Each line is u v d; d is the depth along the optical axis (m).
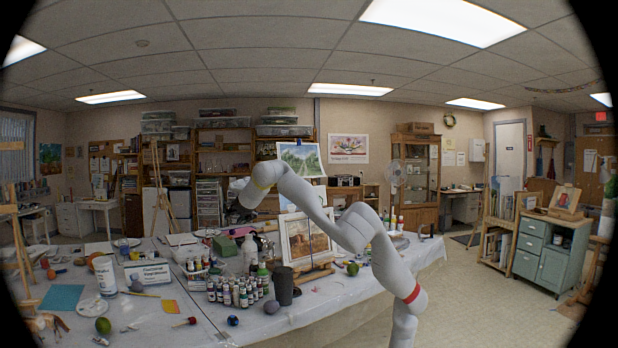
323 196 1.566
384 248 0.668
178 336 0.842
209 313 1.042
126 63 2.223
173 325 0.881
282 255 1.355
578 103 2.717
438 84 3.261
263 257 1.762
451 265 3.086
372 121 4.671
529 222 2.196
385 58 2.490
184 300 1.127
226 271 1.513
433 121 4.825
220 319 1.004
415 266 1.709
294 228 1.424
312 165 1.540
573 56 1.398
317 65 2.810
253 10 1.570
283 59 2.608
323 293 1.271
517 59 1.895
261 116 4.214
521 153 3.919
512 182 2.789
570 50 1.324
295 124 4.239
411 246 1.904
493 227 2.996
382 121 4.694
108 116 4.148
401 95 4.128
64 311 0.777
